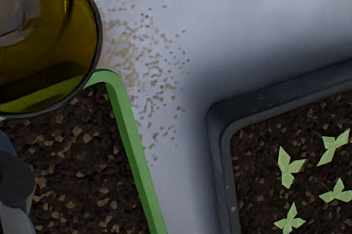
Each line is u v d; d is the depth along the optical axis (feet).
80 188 1.477
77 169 1.460
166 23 1.582
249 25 1.679
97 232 1.529
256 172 1.668
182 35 1.609
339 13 1.785
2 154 0.370
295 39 1.751
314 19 1.757
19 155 1.391
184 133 1.697
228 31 1.659
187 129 1.697
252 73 1.728
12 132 1.372
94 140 1.456
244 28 1.676
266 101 1.654
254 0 1.663
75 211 1.488
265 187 1.699
